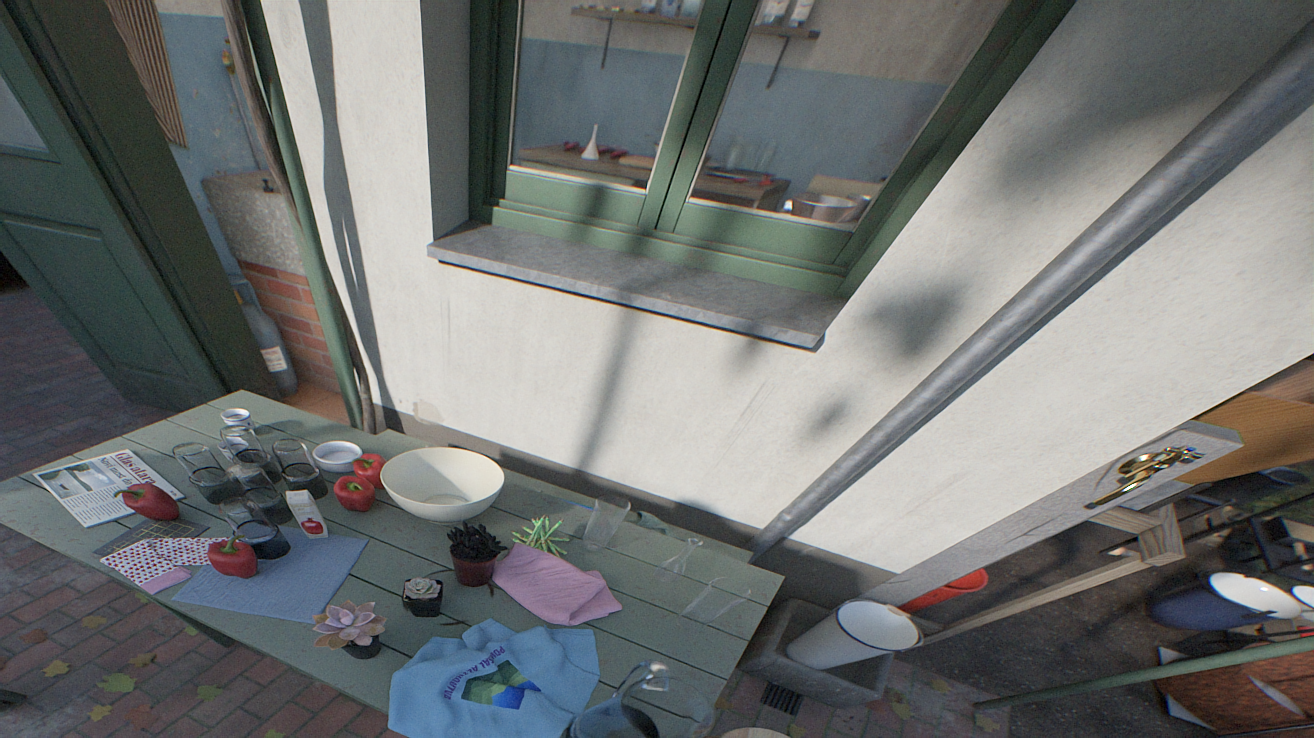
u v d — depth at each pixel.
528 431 1.464
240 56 0.842
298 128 1.013
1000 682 1.569
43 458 1.972
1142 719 1.514
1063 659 1.648
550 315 1.116
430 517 0.727
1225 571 2.008
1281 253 0.609
